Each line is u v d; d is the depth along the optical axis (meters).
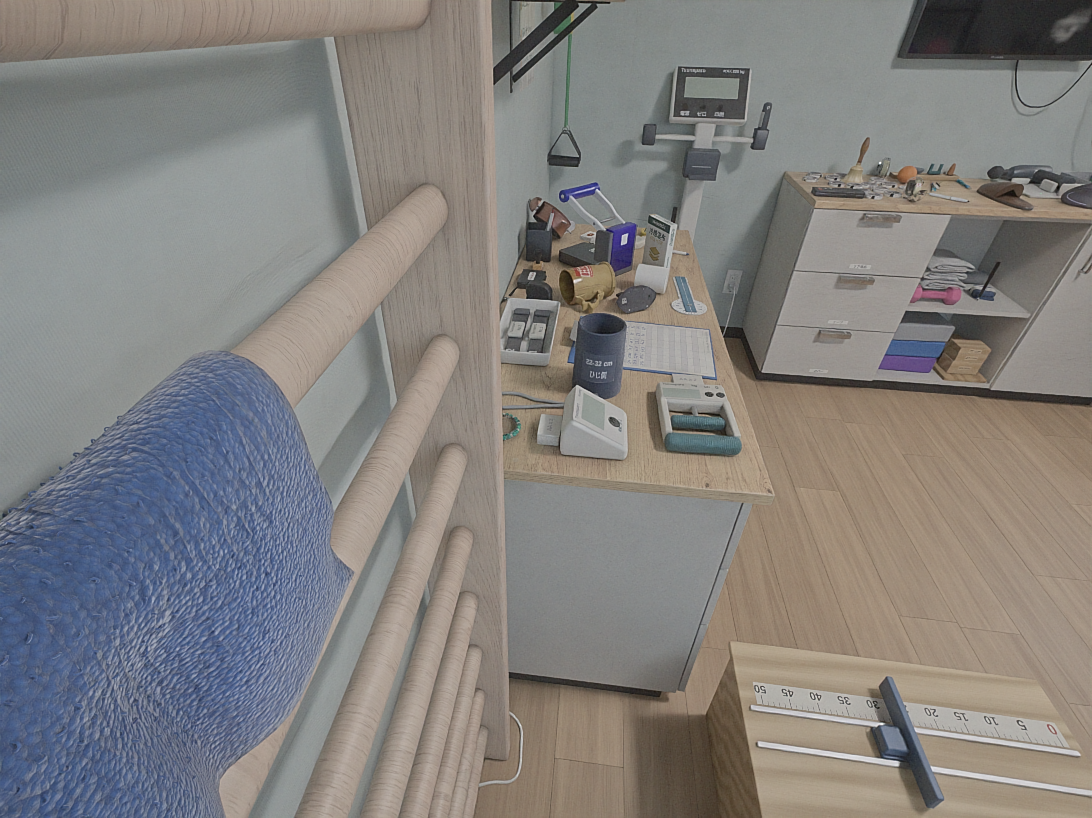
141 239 0.283
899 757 0.921
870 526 1.760
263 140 0.376
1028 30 1.903
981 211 1.894
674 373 1.130
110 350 0.270
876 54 2.030
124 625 0.159
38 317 0.235
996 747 0.947
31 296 0.232
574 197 1.512
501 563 0.782
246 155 0.359
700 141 2.140
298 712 0.499
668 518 0.925
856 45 2.020
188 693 0.200
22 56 0.137
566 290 1.417
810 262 2.061
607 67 2.142
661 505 0.908
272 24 0.223
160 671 0.185
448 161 0.460
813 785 0.891
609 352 0.992
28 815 0.133
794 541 1.701
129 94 0.270
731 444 0.910
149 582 0.166
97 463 0.172
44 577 0.143
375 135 0.454
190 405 0.198
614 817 1.111
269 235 0.391
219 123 0.333
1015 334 2.185
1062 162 2.171
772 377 2.437
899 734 0.930
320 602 0.266
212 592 0.193
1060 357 2.178
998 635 1.464
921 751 0.894
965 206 1.899
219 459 0.195
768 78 2.107
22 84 0.222
